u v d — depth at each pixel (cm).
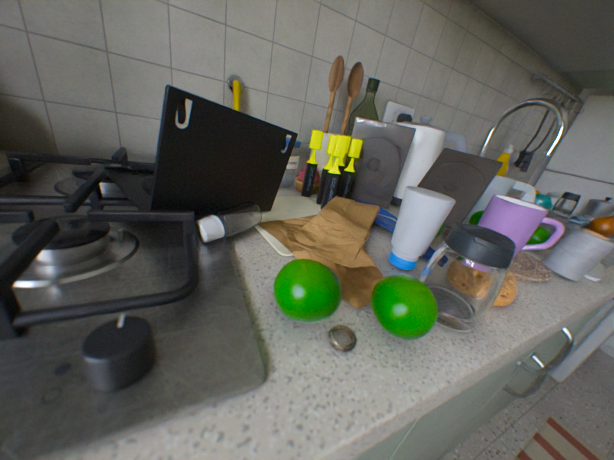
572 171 124.1
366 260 29.3
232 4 47.1
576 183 122.9
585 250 39.3
